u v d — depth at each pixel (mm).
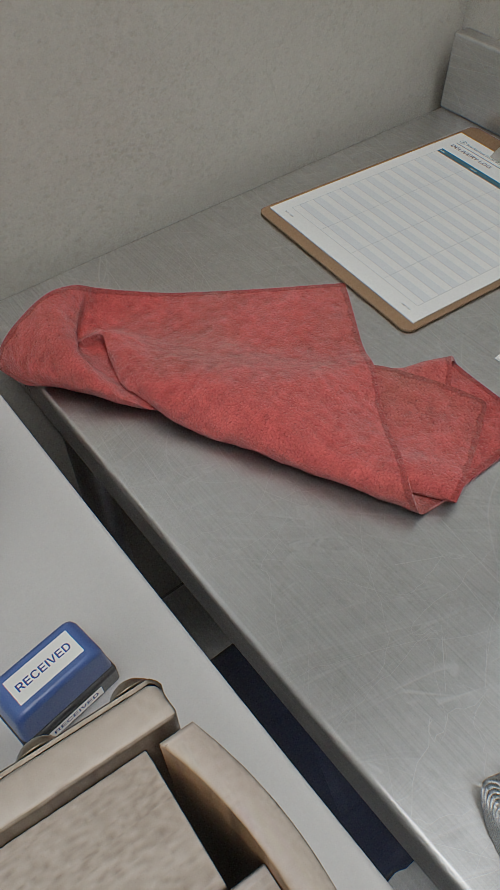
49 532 471
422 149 808
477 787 392
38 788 123
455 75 842
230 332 615
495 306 645
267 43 696
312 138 819
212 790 122
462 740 408
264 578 473
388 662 437
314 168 790
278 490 517
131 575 452
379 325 628
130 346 567
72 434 559
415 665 436
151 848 124
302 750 1035
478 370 594
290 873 113
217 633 1168
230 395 528
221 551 486
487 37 802
